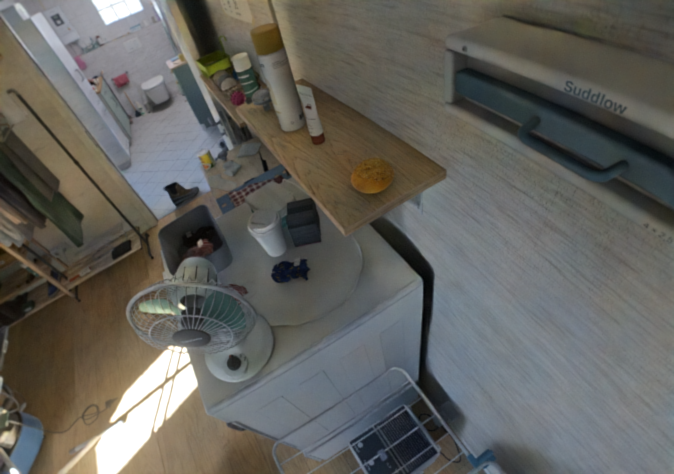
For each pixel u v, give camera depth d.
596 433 0.539
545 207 0.419
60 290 2.632
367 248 0.895
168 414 1.878
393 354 1.036
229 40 1.495
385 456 1.155
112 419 1.901
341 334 0.761
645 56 0.222
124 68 4.582
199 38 2.302
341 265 0.875
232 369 0.696
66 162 2.308
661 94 0.187
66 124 2.159
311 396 0.910
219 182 1.744
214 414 0.700
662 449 0.408
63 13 3.825
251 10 1.007
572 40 0.256
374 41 0.554
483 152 0.475
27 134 2.050
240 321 0.567
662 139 0.198
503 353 0.729
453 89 0.336
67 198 2.467
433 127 0.550
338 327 0.765
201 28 2.008
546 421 0.691
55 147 2.204
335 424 1.235
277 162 1.761
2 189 1.777
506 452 1.042
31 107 1.793
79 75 3.332
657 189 0.198
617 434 0.487
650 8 0.211
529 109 0.261
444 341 1.050
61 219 2.177
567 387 0.560
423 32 0.443
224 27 1.447
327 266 0.881
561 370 0.555
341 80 0.746
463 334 0.885
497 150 0.447
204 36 2.062
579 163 0.215
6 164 1.810
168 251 0.941
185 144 4.002
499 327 0.690
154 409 1.910
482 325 0.758
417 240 0.850
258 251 0.957
